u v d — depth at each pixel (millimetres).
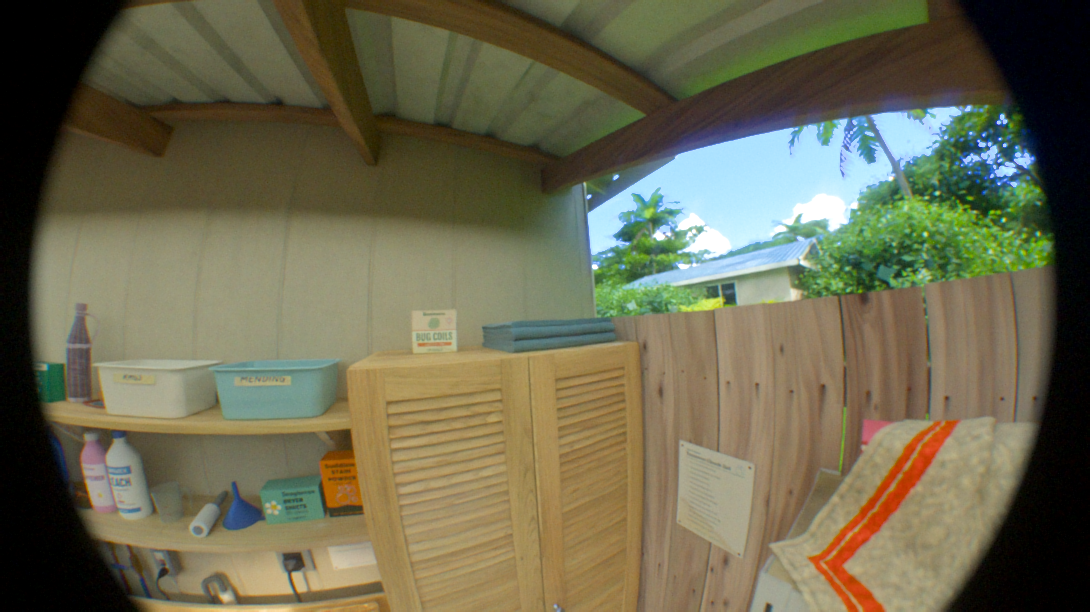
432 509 462
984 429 82
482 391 555
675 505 637
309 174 749
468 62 536
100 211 330
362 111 559
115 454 243
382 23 388
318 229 756
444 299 945
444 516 470
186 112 432
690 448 615
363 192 840
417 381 484
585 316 1244
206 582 331
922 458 122
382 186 875
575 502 619
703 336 614
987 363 138
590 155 865
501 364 572
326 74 321
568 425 644
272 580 479
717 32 350
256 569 464
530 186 1190
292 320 690
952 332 189
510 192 1135
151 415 314
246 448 556
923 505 105
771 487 423
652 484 724
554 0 334
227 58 339
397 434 452
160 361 430
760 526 422
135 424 266
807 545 189
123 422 248
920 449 128
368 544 672
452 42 459
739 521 462
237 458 534
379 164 875
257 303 639
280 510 471
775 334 459
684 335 665
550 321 722
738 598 409
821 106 281
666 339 720
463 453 510
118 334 369
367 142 673
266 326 647
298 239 721
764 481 440
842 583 124
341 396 735
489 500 516
